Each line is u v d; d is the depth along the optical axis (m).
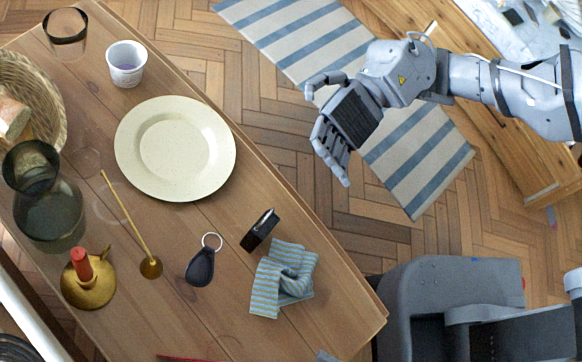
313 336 0.740
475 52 1.300
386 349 1.190
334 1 1.672
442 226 1.536
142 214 0.765
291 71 1.609
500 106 0.529
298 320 0.743
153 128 0.781
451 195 1.554
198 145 0.777
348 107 0.617
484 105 1.415
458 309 0.958
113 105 0.792
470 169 1.572
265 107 1.589
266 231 0.681
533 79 0.459
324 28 1.646
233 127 0.815
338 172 0.614
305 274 0.731
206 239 0.760
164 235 0.761
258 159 0.779
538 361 0.707
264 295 0.736
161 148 0.776
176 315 0.744
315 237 0.762
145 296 0.748
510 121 1.364
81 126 0.787
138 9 1.650
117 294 0.748
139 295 0.748
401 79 0.566
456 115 1.607
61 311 1.492
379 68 0.585
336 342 0.739
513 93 0.490
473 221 1.541
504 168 1.579
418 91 0.576
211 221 0.764
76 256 0.580
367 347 1.476
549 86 0.438
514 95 0.490
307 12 1.657
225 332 0.741
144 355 0.736
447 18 1.305
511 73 0.483
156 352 0.737
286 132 1.576
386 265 1.514
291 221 0.765
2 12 1.653
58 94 0.715
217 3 1.658
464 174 1.568
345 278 0.753
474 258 1.134
